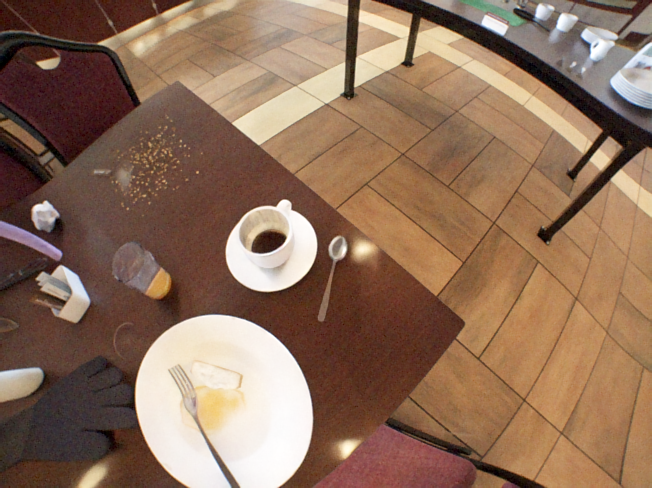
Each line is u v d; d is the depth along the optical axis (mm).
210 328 391
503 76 2086
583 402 968
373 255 472
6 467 281
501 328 1154
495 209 1433
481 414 991
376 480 524
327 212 506
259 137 1615
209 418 343
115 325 399
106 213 498
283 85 1855
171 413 341
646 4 2956
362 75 1928
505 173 1552
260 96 1797
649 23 3017
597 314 1167
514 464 872
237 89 1842
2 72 551
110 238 472
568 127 1847
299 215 481
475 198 1459
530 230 1383
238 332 391
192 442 324
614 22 3213
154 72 2059
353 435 350
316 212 506
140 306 418
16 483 285
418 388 1047
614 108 690
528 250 1329
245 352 385
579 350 1088
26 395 323
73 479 285
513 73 2141
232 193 521
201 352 384
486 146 1648
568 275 1269
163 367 363
